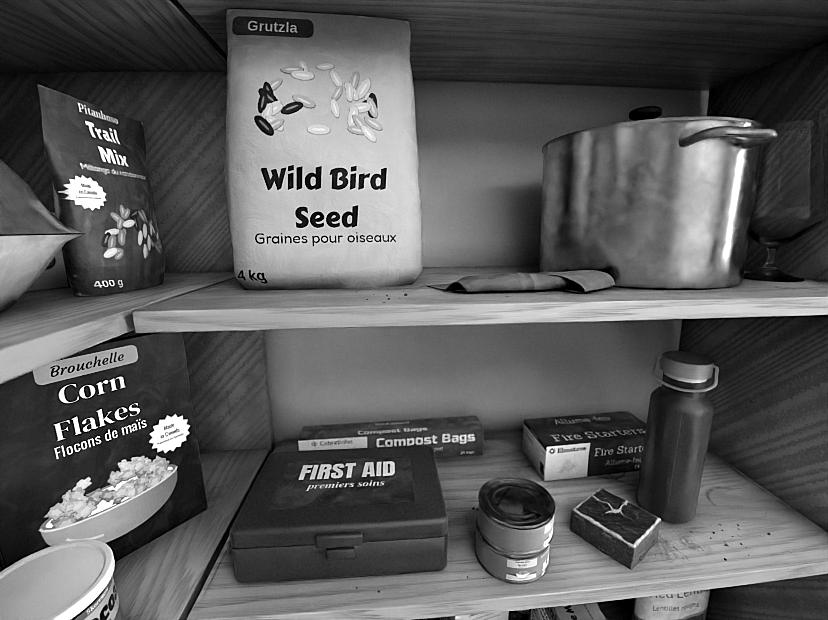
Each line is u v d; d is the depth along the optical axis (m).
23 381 0.365
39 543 0.386
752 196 0.411
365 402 0.729
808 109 0.494
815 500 0.496
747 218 0.413
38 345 0.237
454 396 0.741
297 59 0.402
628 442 0.605
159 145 0.583
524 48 0.507
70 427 0.400
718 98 0.636
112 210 0.402
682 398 0.479
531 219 0.686
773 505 0.531
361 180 0.413
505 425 0.762
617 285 0.429
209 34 0.459
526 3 0.403
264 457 0.666
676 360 0.480
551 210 0.491
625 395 0.771
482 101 0.640
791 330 0.528
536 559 0.419
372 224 0.425
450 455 0.664
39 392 0.376
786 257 0.532
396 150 0.423
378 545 0.423
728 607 0.631
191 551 0.465
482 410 0.752
